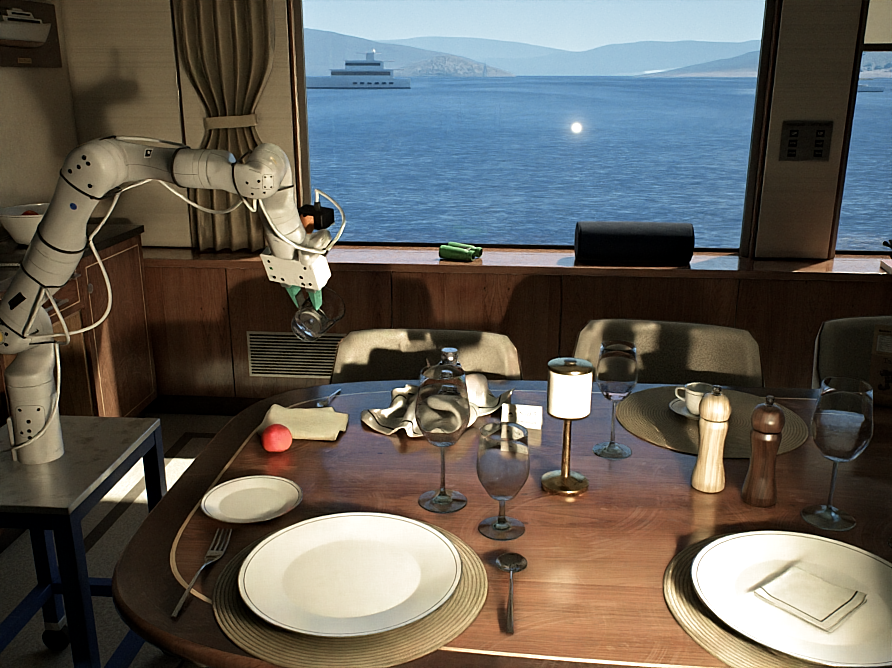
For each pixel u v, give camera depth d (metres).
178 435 3.512
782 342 3.370
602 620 1.105
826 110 3.299
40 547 2.102
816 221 3.424
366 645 1.052
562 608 1.130
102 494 1.737
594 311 3.402
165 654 2.176
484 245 3.712
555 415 1.401
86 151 1.485
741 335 2.117
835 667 1.014
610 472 1.516
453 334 2.116
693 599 1.145
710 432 1.413
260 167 1.455
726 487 1.461
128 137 1.562
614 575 1.205
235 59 3.404
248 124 3.453
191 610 1.125
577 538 1.301
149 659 2.168
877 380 1.809
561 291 3.614
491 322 3.453
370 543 1.267
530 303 3.415
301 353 3.562
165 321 3.579
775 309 3.334
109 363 3.183
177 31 3.399
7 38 3.011
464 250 3.439
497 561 1.221
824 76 3.264
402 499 1.419
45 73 3.342
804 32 3.225
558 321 3.427
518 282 3.395
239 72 3.401
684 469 1.528
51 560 2.127
